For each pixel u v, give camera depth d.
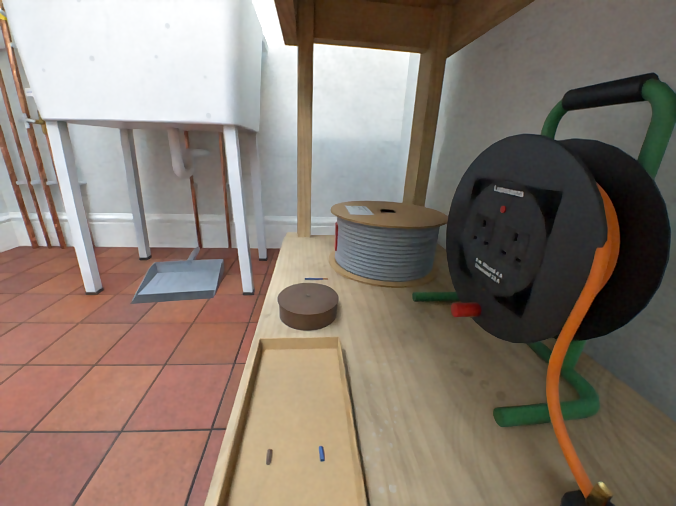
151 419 0.453
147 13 0.572
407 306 0.431
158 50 0.602
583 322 0.257
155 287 0.876
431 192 0.878
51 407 0.457
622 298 0.223
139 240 1.060
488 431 0.234
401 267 0.494
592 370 0.307
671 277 0.277
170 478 0.370
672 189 0.276
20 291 0.812
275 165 1.177
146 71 0.616
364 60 1.068
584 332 0.256
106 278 0.925
